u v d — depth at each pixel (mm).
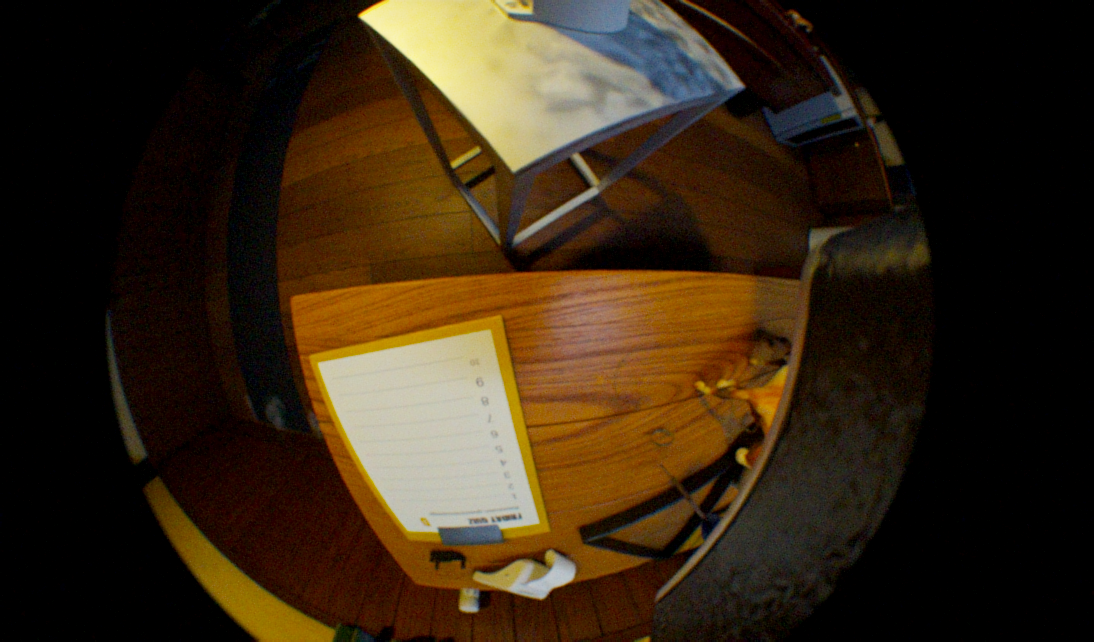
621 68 154
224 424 806
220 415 813
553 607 345
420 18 124
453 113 182
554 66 153
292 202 801
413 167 844
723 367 257
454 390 228
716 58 146
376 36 143
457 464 243
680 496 262
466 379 227
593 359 238
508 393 233
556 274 223
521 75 153
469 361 224
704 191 939
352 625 180
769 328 257
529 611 335
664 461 273
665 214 948
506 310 224
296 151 747
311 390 222
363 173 825
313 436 1003
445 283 216
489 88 154
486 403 232
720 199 950
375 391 223
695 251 986
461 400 230
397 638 192
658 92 161
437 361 222
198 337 712
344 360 215
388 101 764
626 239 956
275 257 832
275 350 906
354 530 533
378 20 115
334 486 716
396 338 217
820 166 744
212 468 429
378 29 120
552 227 929
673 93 161
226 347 866
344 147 787
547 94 159
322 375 216
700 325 243
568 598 367
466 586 311
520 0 119
